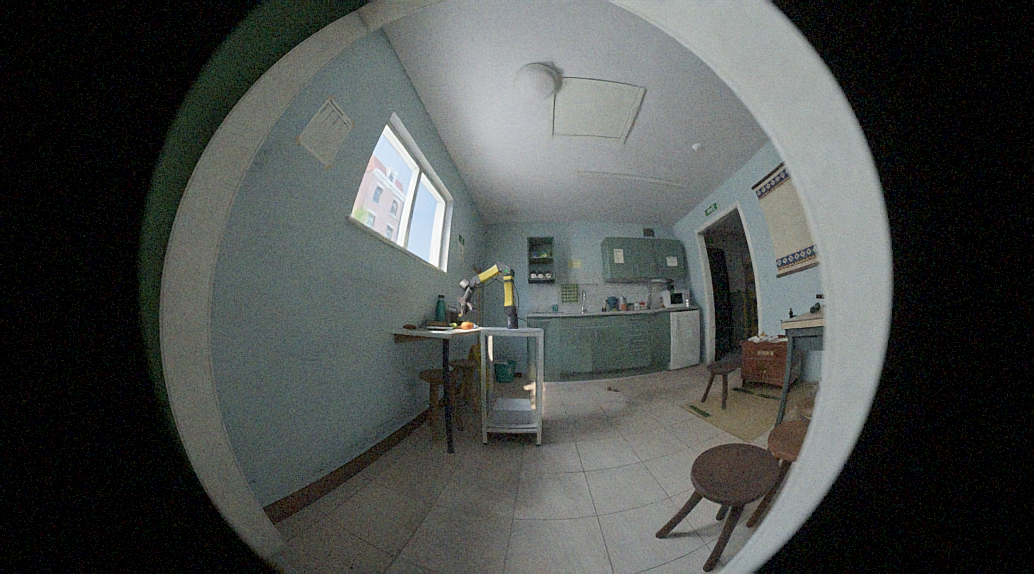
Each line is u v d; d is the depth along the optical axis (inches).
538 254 128.84
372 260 37.96
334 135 22.54
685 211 105.54
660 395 63.29
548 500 23.04
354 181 30.40
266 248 14.55
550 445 42.41
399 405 42.05
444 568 7.76
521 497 24.19
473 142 69.29
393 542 9.80
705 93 31.11
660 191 91.10
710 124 41.73
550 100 49.97
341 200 27.99
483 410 44.40
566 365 98.08
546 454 38.43
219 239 6.03
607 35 25.49
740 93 3.09
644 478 23.62
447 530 14.98
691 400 50.94
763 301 50.65
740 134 38.16
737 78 2.66
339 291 28.89
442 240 79.81
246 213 10.62
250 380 9.86
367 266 36.45
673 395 59.90
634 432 42.22
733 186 63.01
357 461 23.19
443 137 65.18
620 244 116.56
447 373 41.61
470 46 31.60
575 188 98.89
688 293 100.89
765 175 40.44
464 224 97.58
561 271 130.37
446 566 8.17
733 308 109.92
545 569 8.59
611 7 17.00
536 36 29.11
